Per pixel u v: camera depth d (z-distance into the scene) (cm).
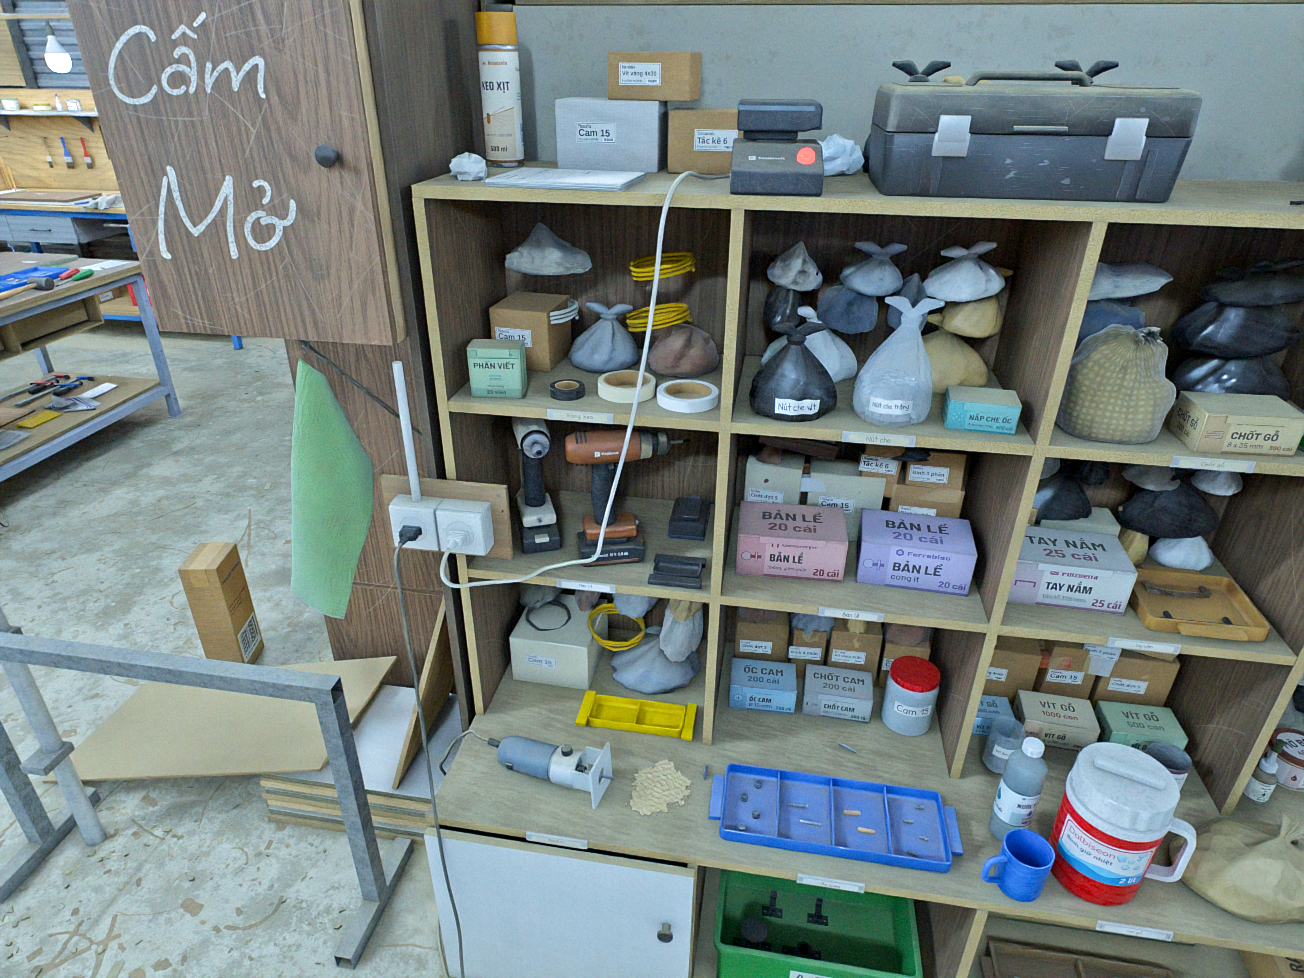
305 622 277.0
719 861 142.4
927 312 140.6
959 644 160.6
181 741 216.3
